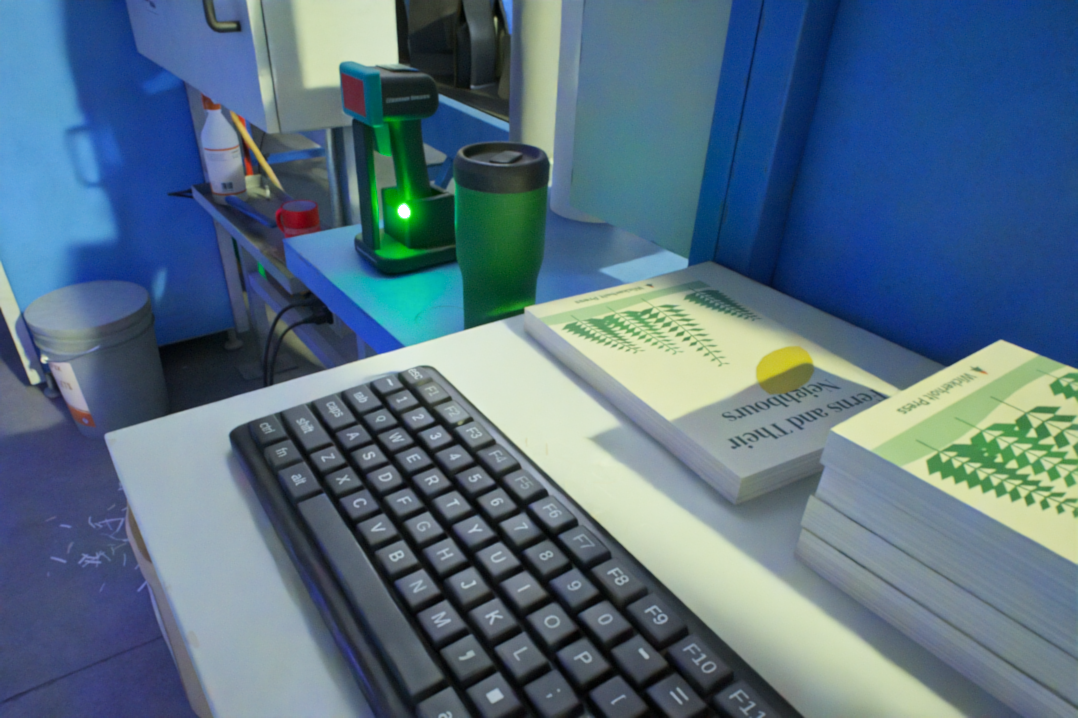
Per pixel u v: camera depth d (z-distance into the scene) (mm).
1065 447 326
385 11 1228
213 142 1842
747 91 607
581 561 340
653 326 539
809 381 479
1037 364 386
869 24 549
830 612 348
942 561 314
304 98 1226
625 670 294
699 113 674
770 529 393
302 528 371
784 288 684
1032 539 279
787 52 567
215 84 1386
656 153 732
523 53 1128
